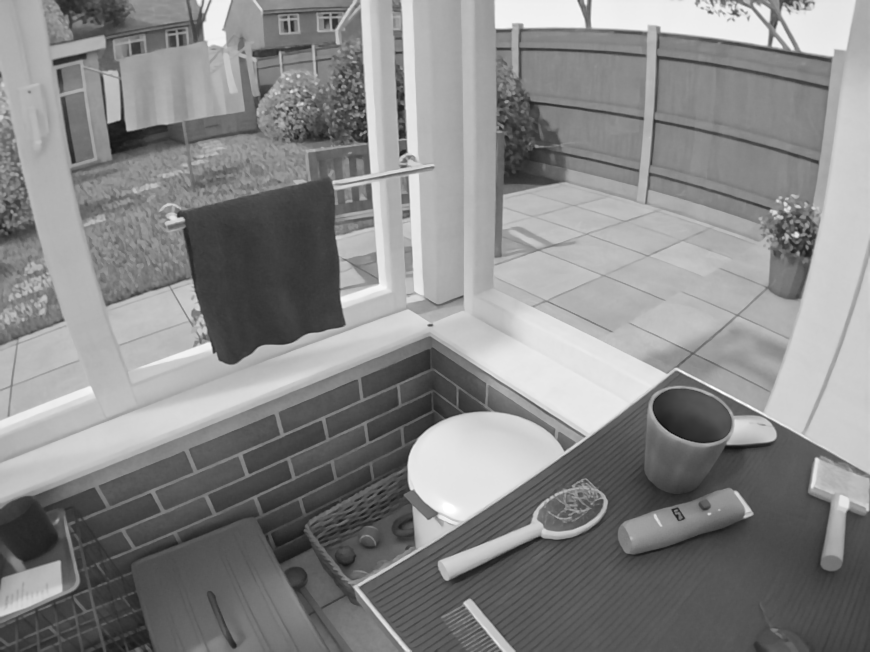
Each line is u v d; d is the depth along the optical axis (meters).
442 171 1.285
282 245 0.898
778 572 0.420
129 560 1.013
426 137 1.247
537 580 0.462
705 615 0.397
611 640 0.391
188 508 1.075
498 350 1.208
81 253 0.837
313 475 1.283
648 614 0.411
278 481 1.217
